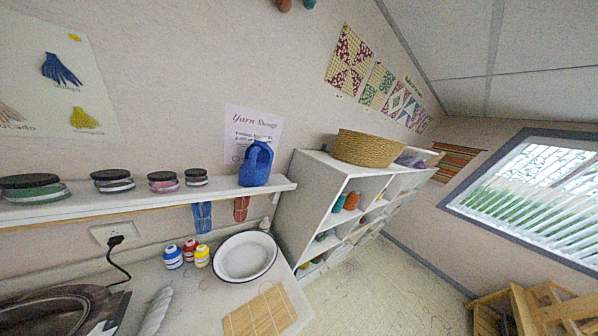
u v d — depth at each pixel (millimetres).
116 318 344
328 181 486
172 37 302
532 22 430
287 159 687
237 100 433
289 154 674
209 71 363
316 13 409
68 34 237
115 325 335
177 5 283
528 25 441
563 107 857
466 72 739
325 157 597
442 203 1607
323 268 1143
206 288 521
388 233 2122
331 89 586
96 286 364
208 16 311
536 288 1057
